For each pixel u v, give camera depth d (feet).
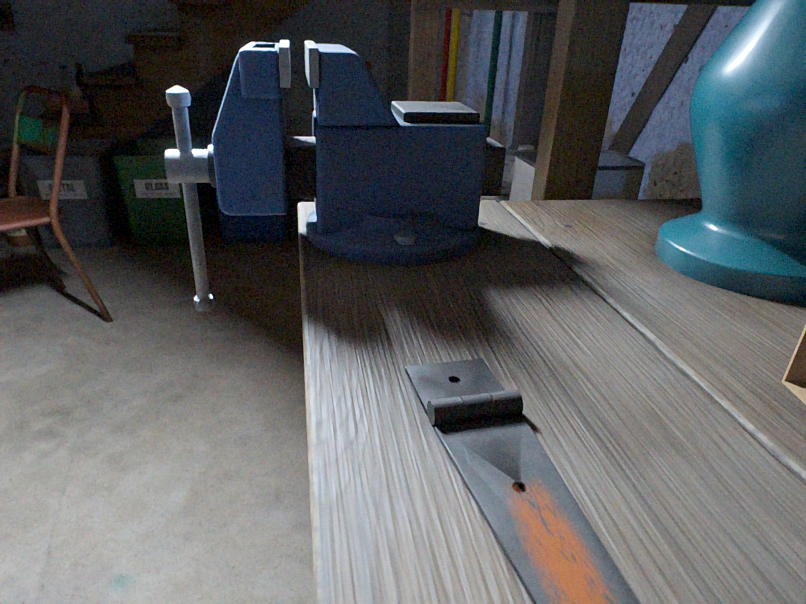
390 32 12.432
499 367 1.027
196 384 5.945
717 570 0.656
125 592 3.805
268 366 6.291
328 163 1.400
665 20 3.302
